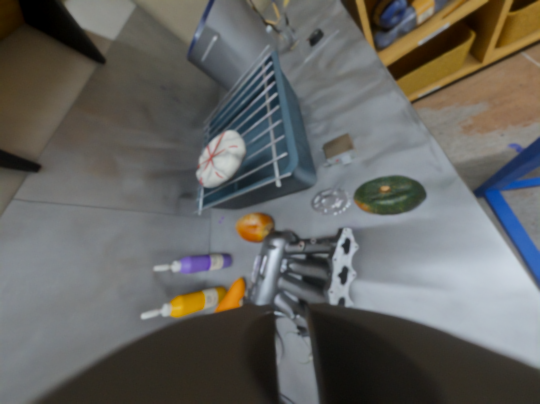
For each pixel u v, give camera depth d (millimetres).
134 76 546
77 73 436
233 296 332
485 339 140
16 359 247
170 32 751
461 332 150
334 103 317
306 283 225
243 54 479
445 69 791
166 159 529
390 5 603
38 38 401
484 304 145
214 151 296
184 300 338
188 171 572
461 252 161
